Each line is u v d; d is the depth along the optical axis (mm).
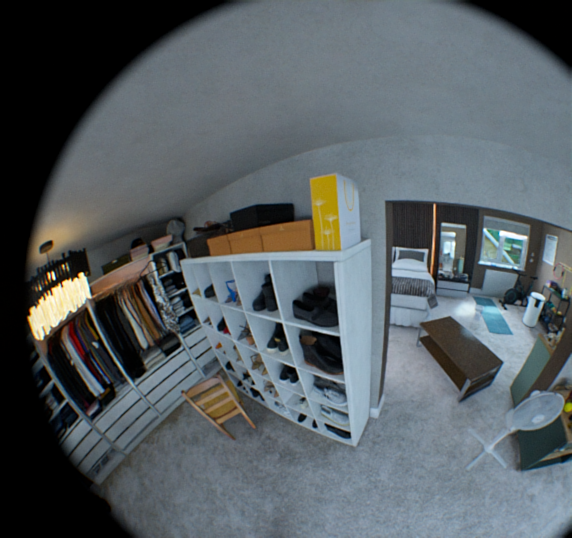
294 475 1146
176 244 1599
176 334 1842
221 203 1344
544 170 413
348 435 1488
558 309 2223
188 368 1874
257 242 835
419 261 4147
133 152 192
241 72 151
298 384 1385
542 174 432
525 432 919
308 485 1062
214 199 1362
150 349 1476
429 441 1384
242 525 539
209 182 976
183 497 542
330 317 889
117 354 905
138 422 934
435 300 3004
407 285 3124
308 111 442
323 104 405
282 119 467
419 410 1755
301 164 947
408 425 1606
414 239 4423
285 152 843
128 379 976
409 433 1516
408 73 217
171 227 1613
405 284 3204
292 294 1011
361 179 875
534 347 1357
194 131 323
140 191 499
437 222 3997
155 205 869
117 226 704
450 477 969
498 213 3220
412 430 1542
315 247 755
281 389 1500
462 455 1139
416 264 4004
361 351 1077
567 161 261
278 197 1109
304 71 214
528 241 3084
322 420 1400
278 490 977
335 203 612
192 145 408
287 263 937
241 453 1273
